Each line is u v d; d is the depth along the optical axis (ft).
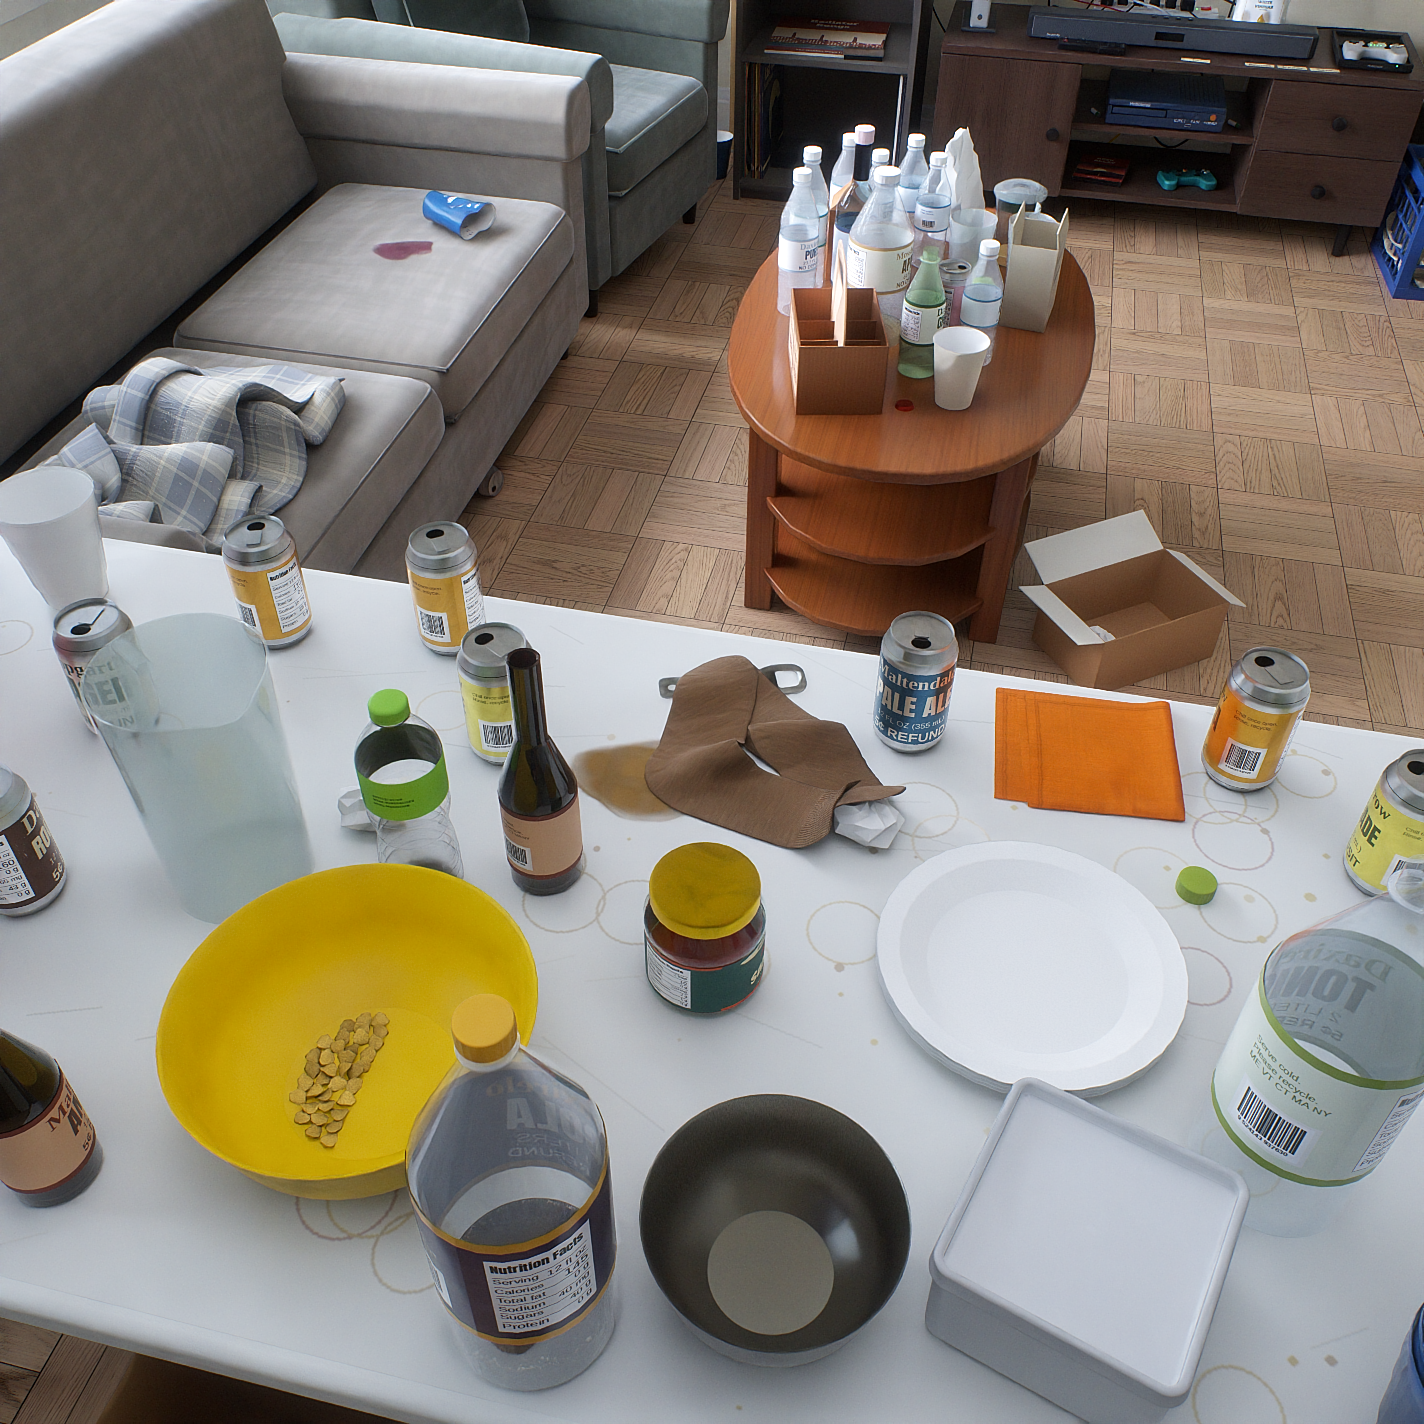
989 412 7.227
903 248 7.338
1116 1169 2.739
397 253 8.857
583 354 10.771
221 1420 4.705
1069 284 8.355
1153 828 3.794
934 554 7.425
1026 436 7.052
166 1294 2.818
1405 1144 3.086
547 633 4.408
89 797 3.859
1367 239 12.450
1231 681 3.724
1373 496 9.355
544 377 9.698
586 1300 2.513
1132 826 3.799
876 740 4.049
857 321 7.319
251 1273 2.852
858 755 3.981
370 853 3.710
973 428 7.107
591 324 11.144
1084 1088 3.081
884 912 3.451
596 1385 2.690
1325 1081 2.539
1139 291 11.644
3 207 7.233
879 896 3.609
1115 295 11.586
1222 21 11.389
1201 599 8.015
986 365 7.602
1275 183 11.708
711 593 8.514
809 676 4.260
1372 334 11.094
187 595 4.544
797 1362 2.579
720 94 13.847
